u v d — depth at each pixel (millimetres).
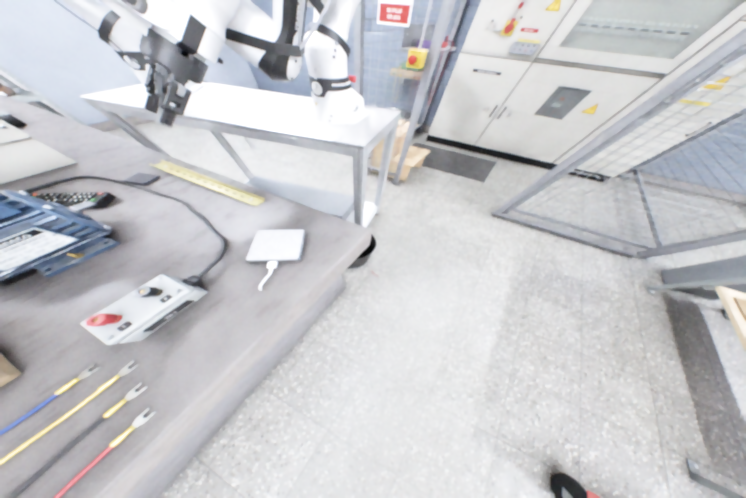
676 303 1151
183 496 625
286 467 675
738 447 766
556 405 820
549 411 806
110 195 395
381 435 736
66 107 1842
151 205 398
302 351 898
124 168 472
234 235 360
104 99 673
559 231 1406
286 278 310
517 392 841
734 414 831
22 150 410
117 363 230
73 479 173
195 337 251
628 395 855
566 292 1160
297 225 383
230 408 668
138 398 212
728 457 747
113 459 184
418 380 851
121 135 2079
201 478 650
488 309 1070
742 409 844
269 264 314
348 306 1041
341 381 835
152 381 221
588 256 1345
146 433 195
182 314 268
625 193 1866
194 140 2091
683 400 853
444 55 1784
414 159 1649
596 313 1087
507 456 718
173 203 405
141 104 662
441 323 1009
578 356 943
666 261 1353
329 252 346
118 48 594
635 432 779
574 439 757
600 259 1334
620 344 989
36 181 426
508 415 792
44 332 246
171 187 436
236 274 310
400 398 809
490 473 690
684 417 816
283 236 348
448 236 1397
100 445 189
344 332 958
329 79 525
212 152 1955
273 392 800
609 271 1274
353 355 898
